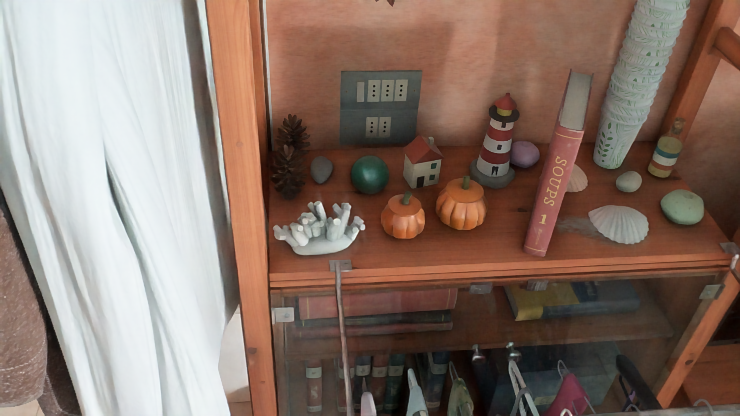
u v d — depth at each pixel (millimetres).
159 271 617
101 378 675
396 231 1030
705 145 1356
